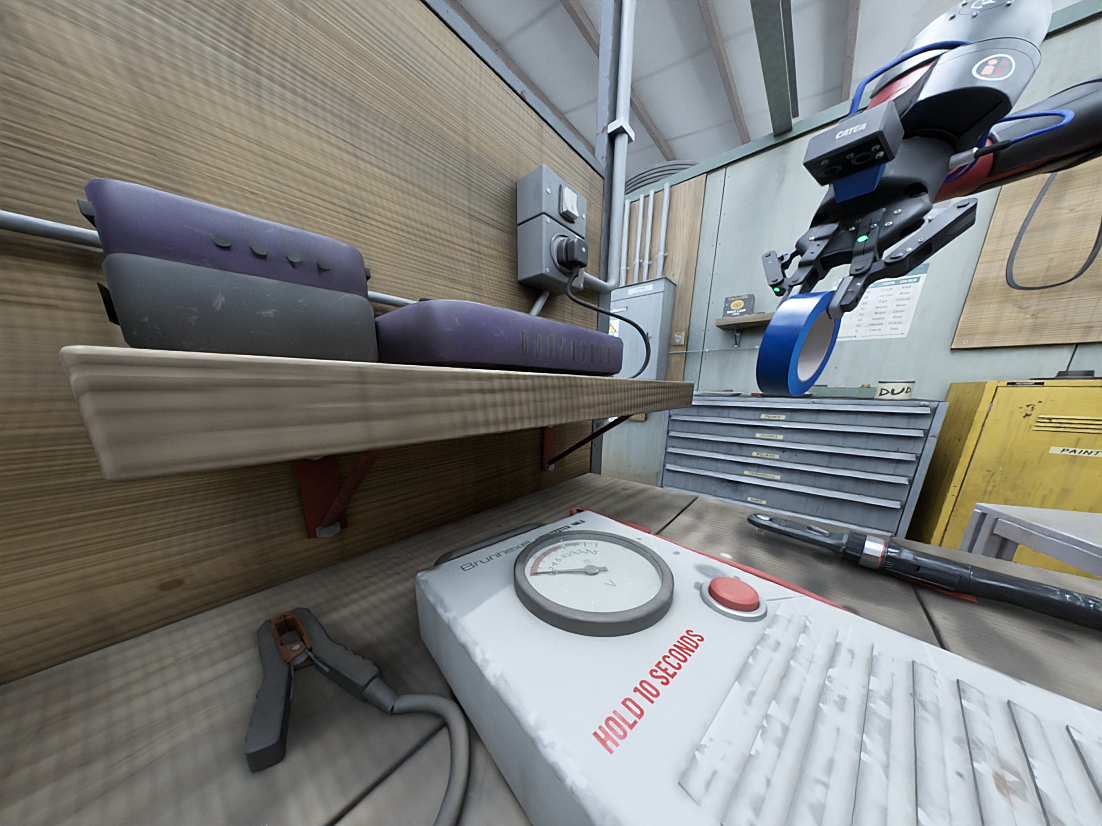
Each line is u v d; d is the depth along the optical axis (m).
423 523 0.350
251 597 0.238
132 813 0.118
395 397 0.120
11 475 0.162
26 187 0.153
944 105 0.215
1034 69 0.203
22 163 0.151
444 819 0.111
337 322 0.124
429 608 0.166
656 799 0.083
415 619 0.217
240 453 0.090
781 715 0.104
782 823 0.079
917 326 1.275
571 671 0.120
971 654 0.191
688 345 1.851
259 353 0.111
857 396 1.300
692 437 1.449
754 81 3.622
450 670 0.155
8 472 0.162
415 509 0.340
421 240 0.297
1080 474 0.894
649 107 4.193
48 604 0.177
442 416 0.137
